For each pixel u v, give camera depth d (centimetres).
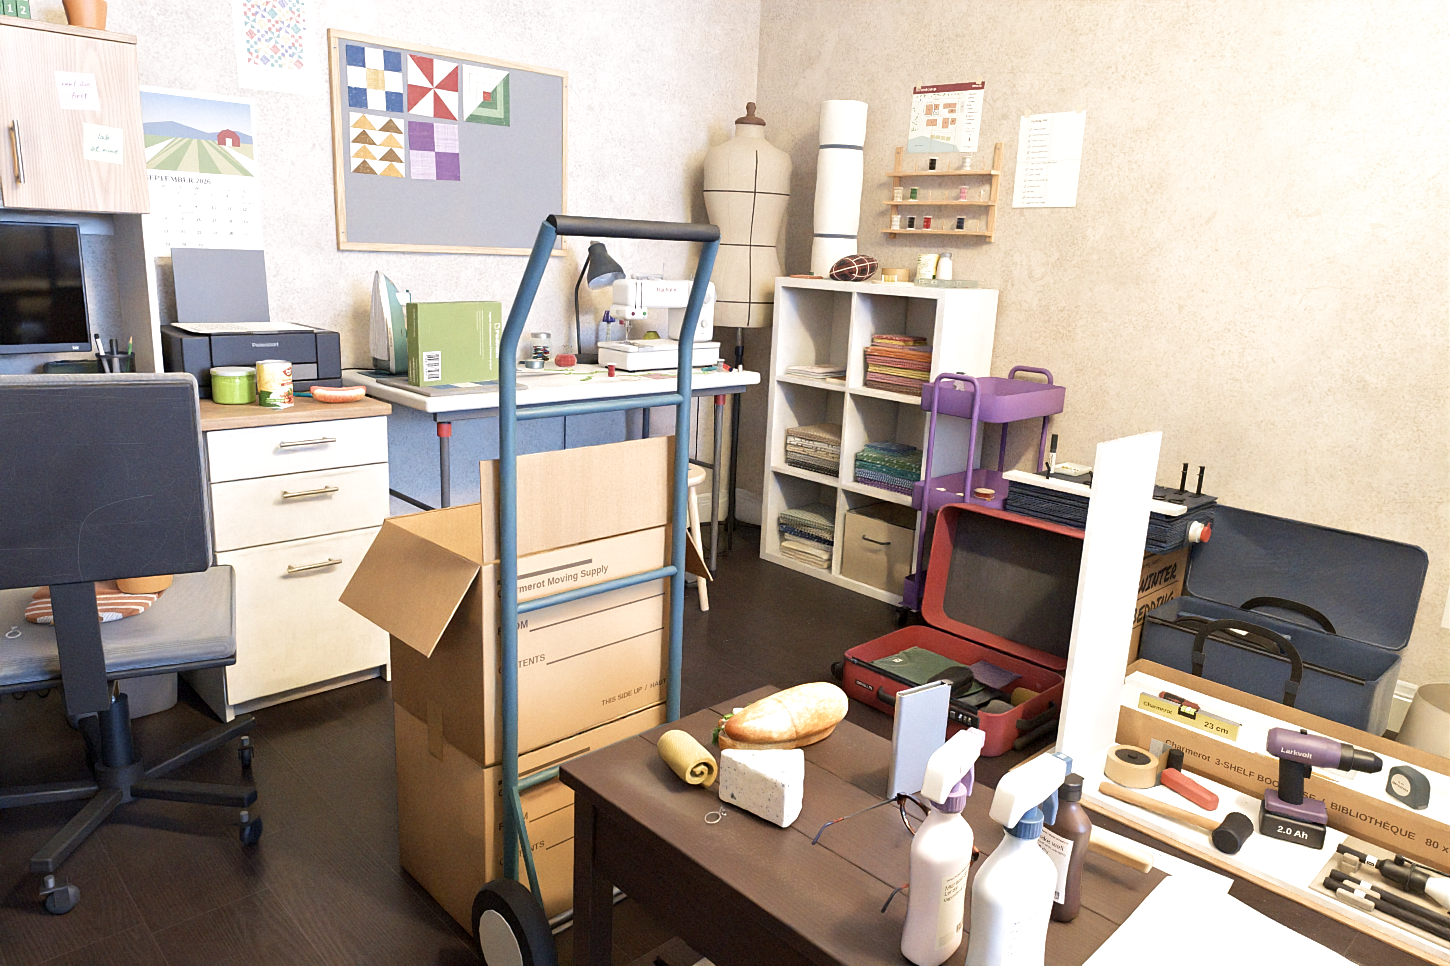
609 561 164.9
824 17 361.7
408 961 161.1
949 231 328.9
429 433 322.8
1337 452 260.2
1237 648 254.7
